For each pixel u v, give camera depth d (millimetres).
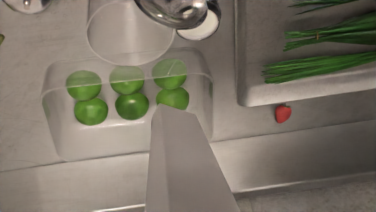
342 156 896
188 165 123
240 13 712
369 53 813
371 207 864
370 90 886
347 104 904
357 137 918
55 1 647
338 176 874
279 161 897
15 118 830
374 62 838
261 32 766
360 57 812
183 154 126
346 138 918
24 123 840
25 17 699
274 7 736
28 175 906
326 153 902
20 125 842
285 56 805
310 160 895
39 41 729
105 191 879
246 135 930
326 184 881
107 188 882
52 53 747
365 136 919
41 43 732
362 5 753
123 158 917
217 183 121
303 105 892
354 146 907
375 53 813
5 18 696
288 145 916
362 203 869
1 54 737
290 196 884
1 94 790
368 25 760
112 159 917
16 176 906
